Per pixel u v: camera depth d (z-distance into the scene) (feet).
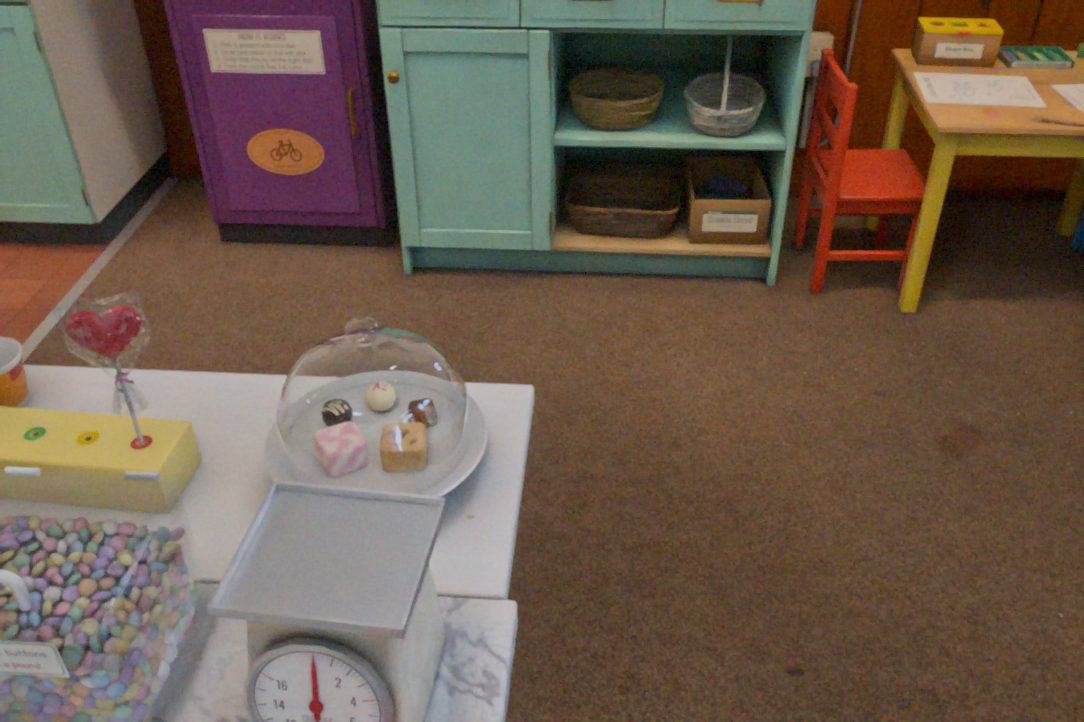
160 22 9.735
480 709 2.319
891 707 5.303
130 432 2.898
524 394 3.289
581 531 6.379
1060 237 9.415
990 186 10.003
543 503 6.590
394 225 9.593
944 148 7.525
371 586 2.078
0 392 3.171
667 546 6.264
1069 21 9.043
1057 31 9.102
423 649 2.269
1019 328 8.188
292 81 8.451
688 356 7.923
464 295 8.703
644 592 5.964
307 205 9.133
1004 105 7.638
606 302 8.584
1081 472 6.772
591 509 6.539
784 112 8.168
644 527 6.401
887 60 9.379
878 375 7.689
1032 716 5.249
